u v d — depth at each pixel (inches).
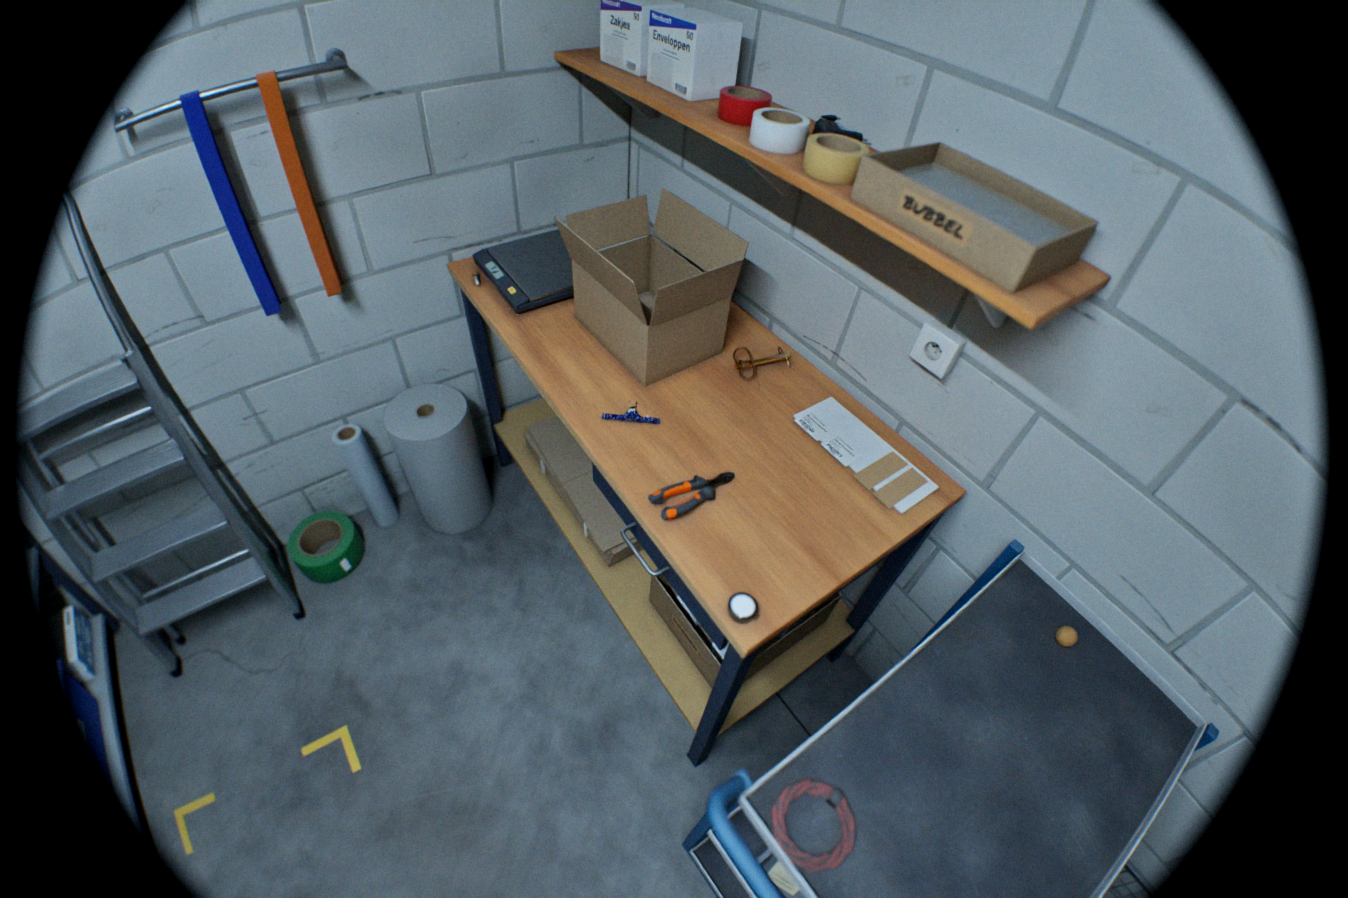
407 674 66.18
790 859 28.04
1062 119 30.39
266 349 58.20
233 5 37.39
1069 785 31.27
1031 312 27.52
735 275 49.09
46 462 48.66
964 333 41.86
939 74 35.30
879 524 43.43
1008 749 32.77
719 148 55.89
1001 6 30.13
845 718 33.76
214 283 50.77
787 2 42.27
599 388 51.46
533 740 62.54
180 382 54.32
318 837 53.29
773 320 59.53
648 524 41.91
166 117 39.62
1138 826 29.34
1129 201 29.20
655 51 46.55
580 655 69.67
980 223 28.39
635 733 63.97
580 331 56.92
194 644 65.25
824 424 50.06
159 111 36.80
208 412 58.26
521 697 65.67
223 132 43.47
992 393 41.81
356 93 48.06
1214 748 34.52
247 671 64.02
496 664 68.05
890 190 32.04
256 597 70.58
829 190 35.27
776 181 48.04
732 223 58.78
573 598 74.72
